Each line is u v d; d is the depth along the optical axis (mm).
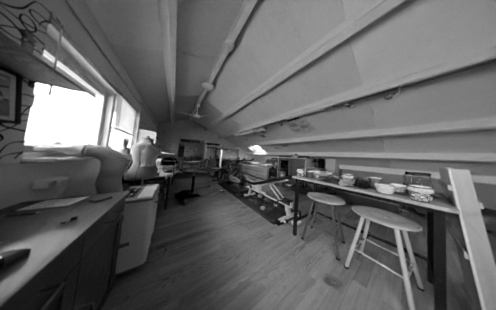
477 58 744
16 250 247
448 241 1178
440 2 672
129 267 728
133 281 702
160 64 1378
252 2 890
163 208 1615
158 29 991
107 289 590
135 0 774
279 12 950
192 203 1811
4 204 457
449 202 609
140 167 1124
